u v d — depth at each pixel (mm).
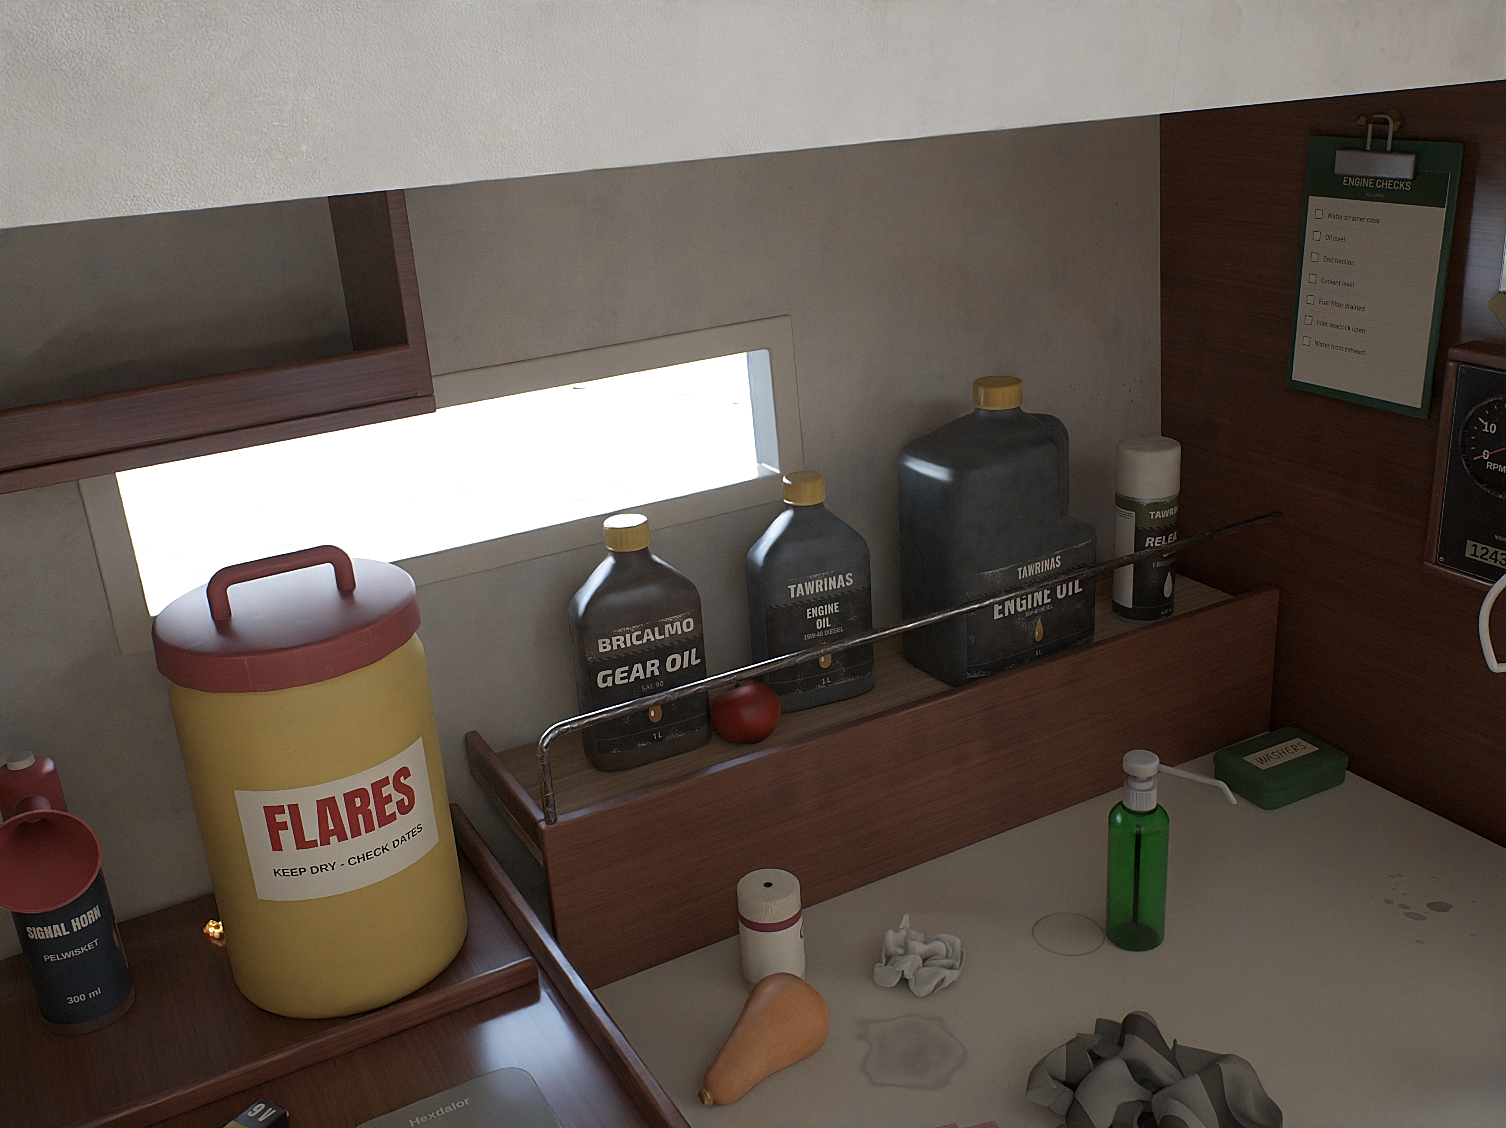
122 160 431
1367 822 1381
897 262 1429
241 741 978
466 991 1062
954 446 1344
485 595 1306
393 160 470
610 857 1187
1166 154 1541
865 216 1400
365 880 1032
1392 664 1431
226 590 1012
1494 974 1162
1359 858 1326
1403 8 680
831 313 1407
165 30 427
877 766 1300
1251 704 1531
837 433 1442
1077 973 1199
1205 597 1563
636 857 1200
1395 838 1352
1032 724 1380
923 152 1413
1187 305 1564
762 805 1249
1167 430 1636
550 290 1270
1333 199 1349
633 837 1193
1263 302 1470
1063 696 1390
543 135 492
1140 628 1428
